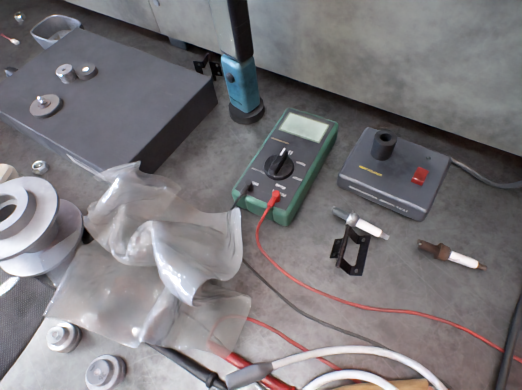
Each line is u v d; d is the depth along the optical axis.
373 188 0.394
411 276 0.366
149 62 0.522
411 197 0.382
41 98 0.474
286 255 0.392
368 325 0.345
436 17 0.331
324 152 0.429
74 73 0.511
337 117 0.495
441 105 0.402
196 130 0.507
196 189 0.451
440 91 0.389
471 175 0.424
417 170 0.393
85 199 0.459
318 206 0.421
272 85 0.543
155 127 0.448
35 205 0.372
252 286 0.376
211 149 0.485
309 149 0.425
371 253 0.384
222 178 0.457
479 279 0.358
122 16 0.616
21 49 0.661
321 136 0.434
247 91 0.459
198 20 0.516
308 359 0.333
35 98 0.502
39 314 0.381
